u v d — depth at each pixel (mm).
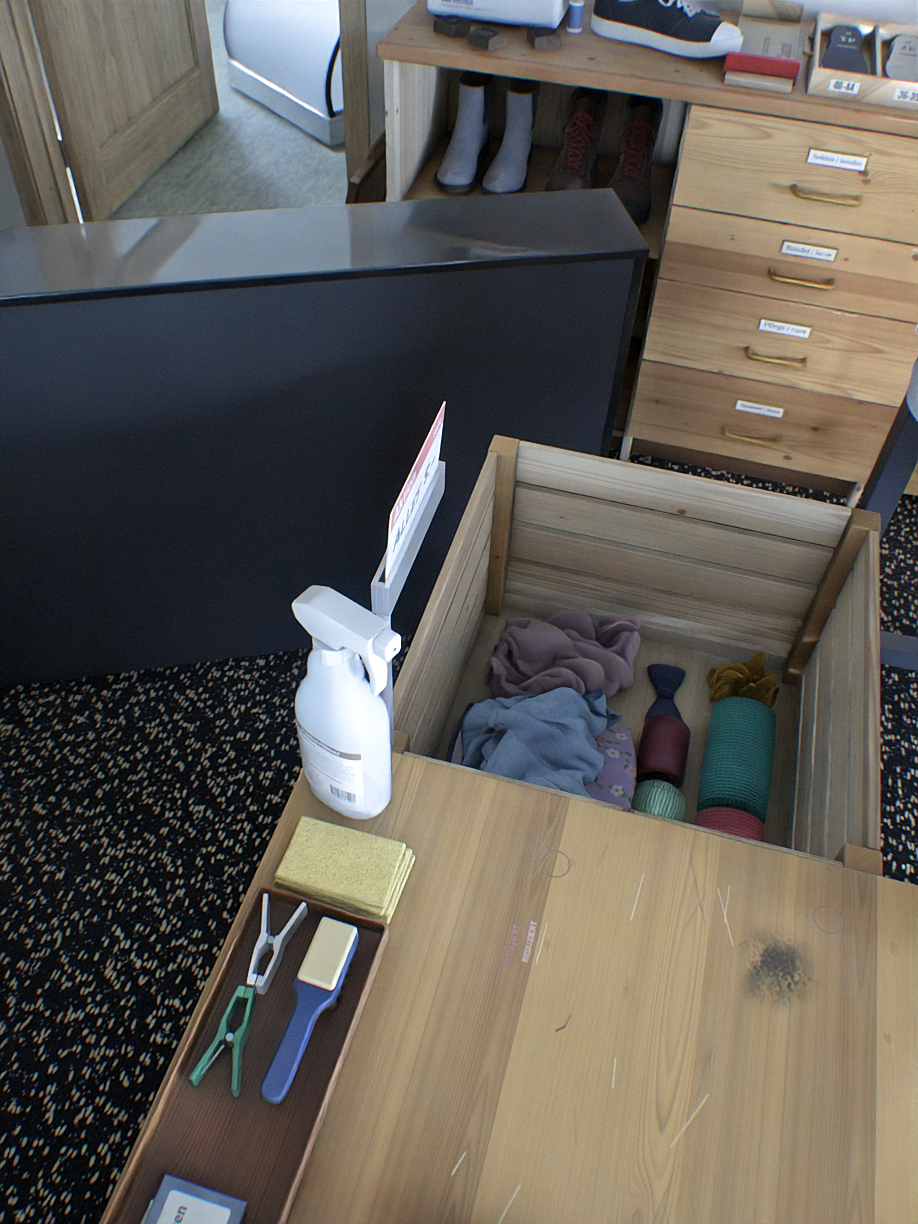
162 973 1592
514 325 1523
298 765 1858
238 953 804
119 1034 1527
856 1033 780
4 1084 1472
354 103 2437
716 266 2017
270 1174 699
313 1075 745
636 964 813
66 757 1854
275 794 1816
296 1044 734
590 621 1435
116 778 1828
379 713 805
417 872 861
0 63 2620
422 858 870
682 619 1461
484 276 1451
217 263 1401
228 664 2011
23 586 1730
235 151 3540
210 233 1456
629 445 2426
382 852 851
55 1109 1452
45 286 1350
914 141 1748
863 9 2013
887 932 837
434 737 1318
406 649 2050
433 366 1551
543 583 1487
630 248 1463
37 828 1755
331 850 851
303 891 839
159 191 3326
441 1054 761
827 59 1823
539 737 1225
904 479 1530
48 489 1587
